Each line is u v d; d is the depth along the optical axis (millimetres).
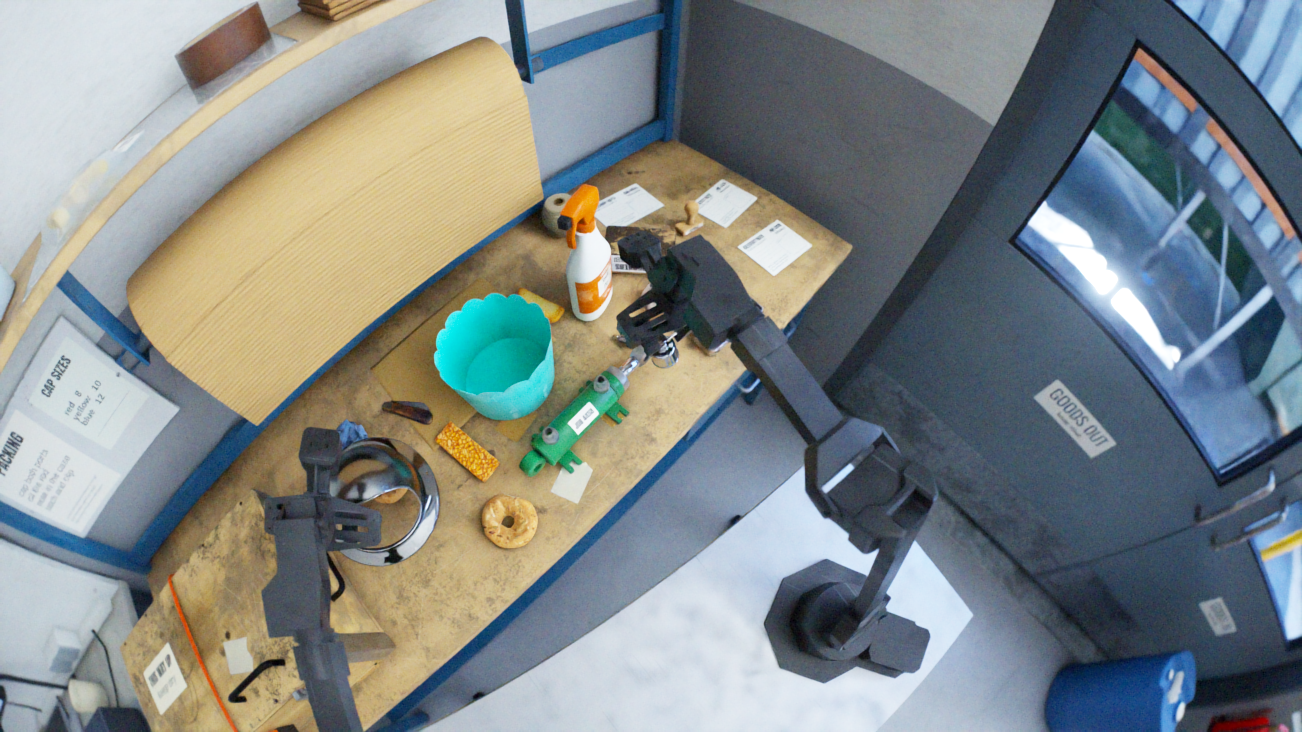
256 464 694
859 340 1267
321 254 447
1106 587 989
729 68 955
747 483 1593
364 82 523
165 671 332
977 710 1106
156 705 296
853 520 360
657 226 981
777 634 644
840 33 701
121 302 371
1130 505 807
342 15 271
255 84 240
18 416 220
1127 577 885
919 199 837
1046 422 986
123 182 183
